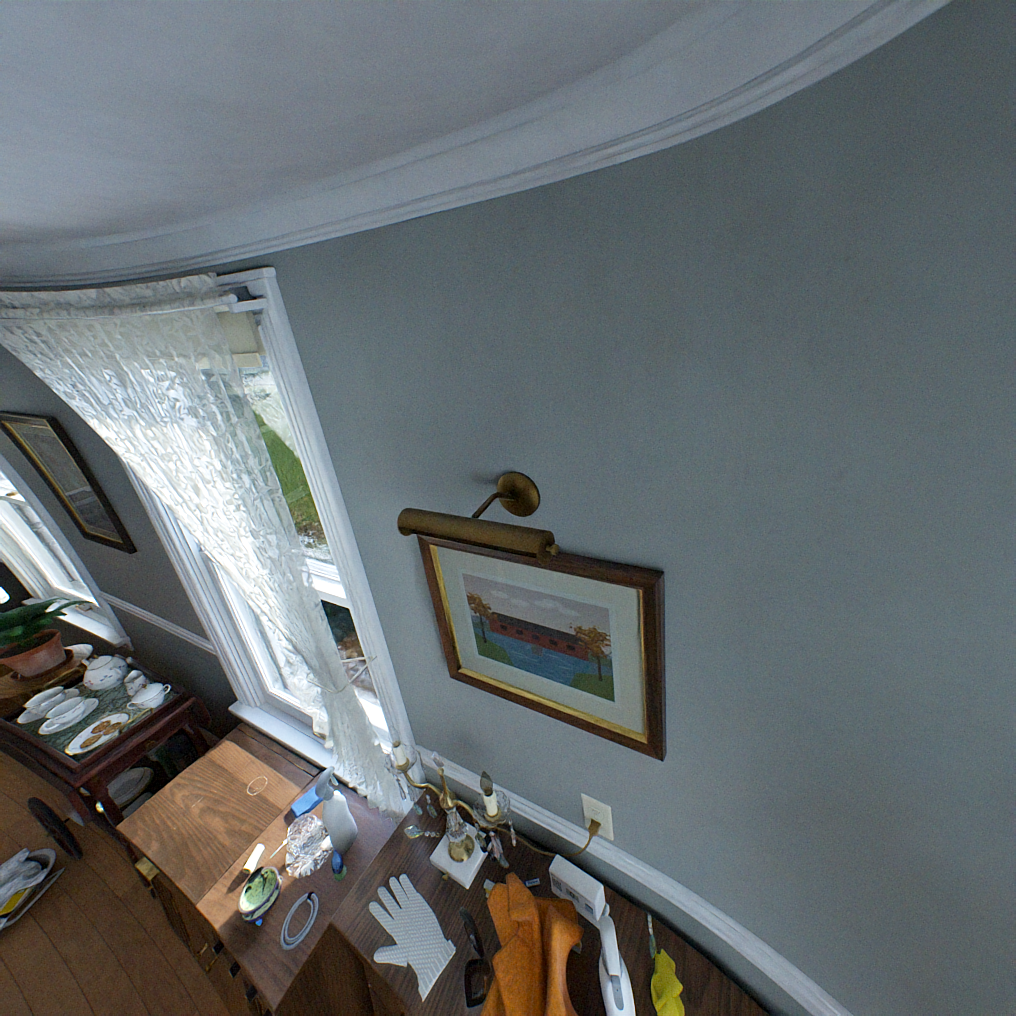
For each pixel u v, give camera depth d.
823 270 0.549
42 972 2.237
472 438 0.903
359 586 1.285
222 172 0.661
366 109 0.500
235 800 1.854
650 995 1.110
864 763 0.771
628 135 0.579
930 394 0.551
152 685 2.171
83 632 3.383
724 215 0.572
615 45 0.485
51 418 1.912
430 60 0.423
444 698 1.340
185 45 0.384
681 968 1.134
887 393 0.565
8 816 2.842
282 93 0.447
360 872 1.562
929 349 0.538
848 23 0.490
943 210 0.504
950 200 0.502
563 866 1.223
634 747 0.979
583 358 0.728
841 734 0.768
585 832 1.239
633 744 0.979
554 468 0.835
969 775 0.710
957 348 0.530
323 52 0.391
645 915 1.200
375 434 1.040
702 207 0.580
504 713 1.219
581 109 0.575
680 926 1.189
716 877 1.054
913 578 0.630
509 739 1.255
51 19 0.384
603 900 1.189
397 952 1.209
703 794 0.974
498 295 0.758
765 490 0.672
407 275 0.831
